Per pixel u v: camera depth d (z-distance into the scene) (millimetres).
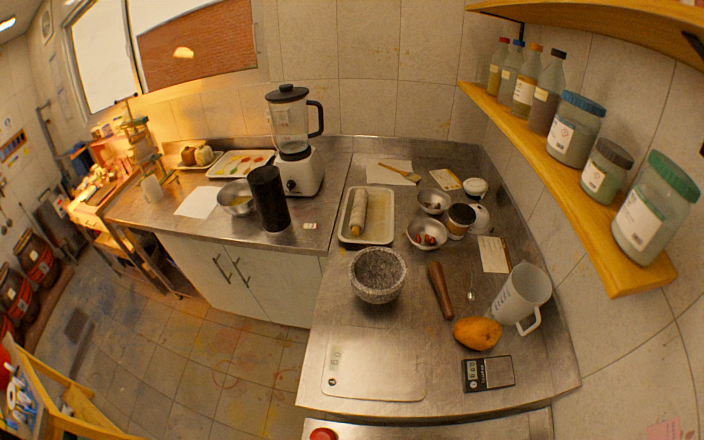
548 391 370
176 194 949
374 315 573
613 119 310
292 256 812
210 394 962
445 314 550
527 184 691
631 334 222
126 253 1076
